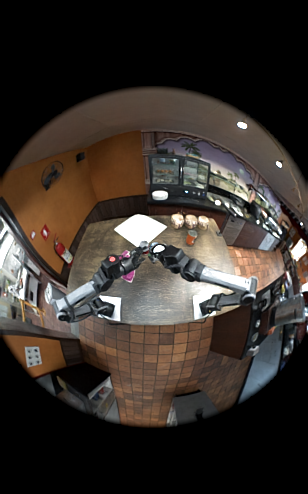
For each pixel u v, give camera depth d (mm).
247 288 215
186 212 1319
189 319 554
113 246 878
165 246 596
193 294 642
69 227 1202
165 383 448
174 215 909
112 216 2349
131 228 978
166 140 720
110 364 748
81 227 1535
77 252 872
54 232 860
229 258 763
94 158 908
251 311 442
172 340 1098
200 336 1071
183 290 662
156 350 1011
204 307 527
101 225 1046
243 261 1662
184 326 1206
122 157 1080
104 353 900
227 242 1718
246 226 1266
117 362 814
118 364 784
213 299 464
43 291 1363
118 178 1511
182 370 674
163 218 1036
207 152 759
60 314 206
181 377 532
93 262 803
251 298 188
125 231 962
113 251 850
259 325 274
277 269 1233
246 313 512
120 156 1049
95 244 906
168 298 641
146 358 918
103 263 386
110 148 795
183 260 377
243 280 243
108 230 990
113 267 398
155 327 1232
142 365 818
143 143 810
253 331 278
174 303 621
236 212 1134
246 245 1691
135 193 1852
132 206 2130
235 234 1497
